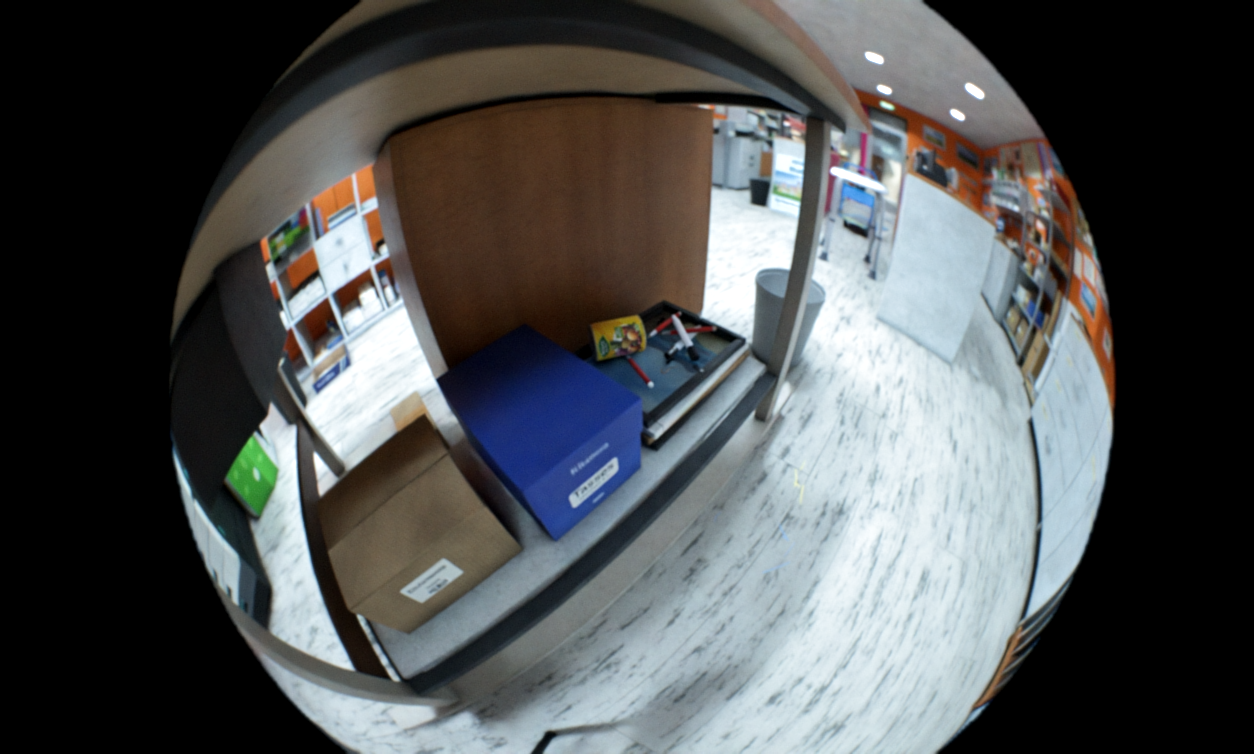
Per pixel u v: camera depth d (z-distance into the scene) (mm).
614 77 346
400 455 407
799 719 347
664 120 655
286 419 931
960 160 2562
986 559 468
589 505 514
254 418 222
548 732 354
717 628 592
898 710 220
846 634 508
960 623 348
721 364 709
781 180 2887
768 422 899
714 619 610
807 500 825
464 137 371
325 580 272
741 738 339
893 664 375
